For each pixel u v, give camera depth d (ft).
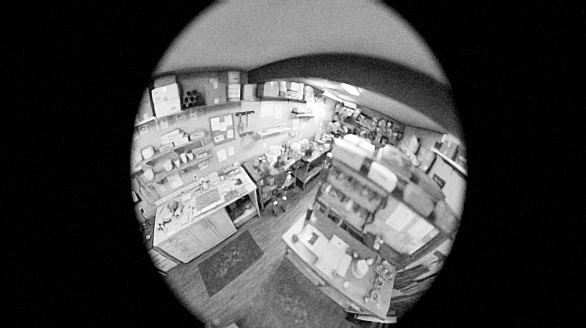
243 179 5.374
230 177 5.336
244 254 4.631
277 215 7.184
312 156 8.394
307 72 2.280
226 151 5.172
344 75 1.752
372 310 1.400
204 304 1.849
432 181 1.818
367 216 2.731
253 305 2.729
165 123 2.102
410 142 4.630
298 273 4.404
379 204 2.264
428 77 0.662
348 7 0.448
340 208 3.775
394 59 0.924
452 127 0.590
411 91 1.002
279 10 0.640
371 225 2.982
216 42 1.077
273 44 1.587
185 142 2.819
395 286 2.143
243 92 3.932
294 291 3.622
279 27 1.004
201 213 3.173
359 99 7.364
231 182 5.067
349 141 3.228
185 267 2.666
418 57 0.531
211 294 2.386
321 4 0.504
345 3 0.411
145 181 1.732
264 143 7.160
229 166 5.287
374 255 2.928
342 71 1.741
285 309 2.864
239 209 5.929
